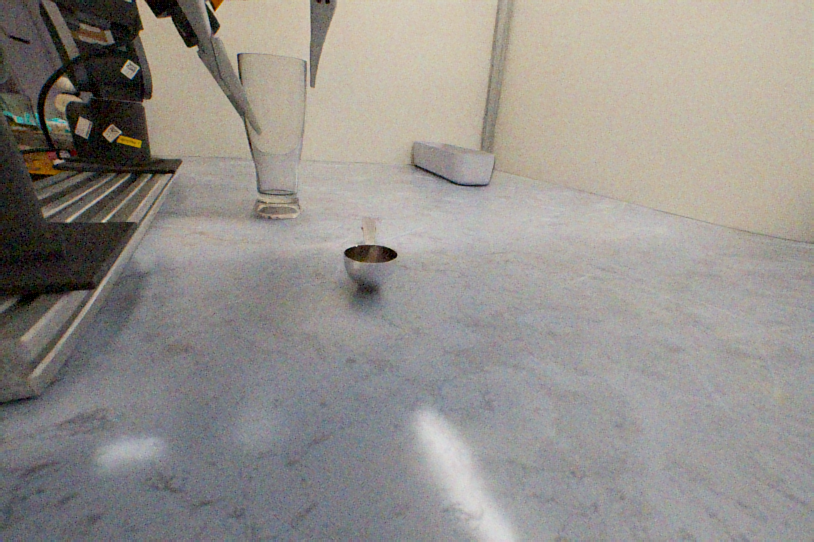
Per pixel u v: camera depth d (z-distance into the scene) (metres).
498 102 1.323
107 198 0.481
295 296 0.328
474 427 0.203
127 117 0.619
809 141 0.643
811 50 0.650
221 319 0.285
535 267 0.441
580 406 0.224
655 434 0.207
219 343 0.257
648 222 0.719
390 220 0.592
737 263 0.516
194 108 1.059
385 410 0.209
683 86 0.787
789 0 0.675
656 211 0.832
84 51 0.581
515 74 1.237
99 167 0.599
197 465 0.169
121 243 0.304
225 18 1.018
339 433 0.192
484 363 0.257
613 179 0.946
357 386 0.226
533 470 0.180
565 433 0.204
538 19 1.130
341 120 1.198
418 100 1.258
